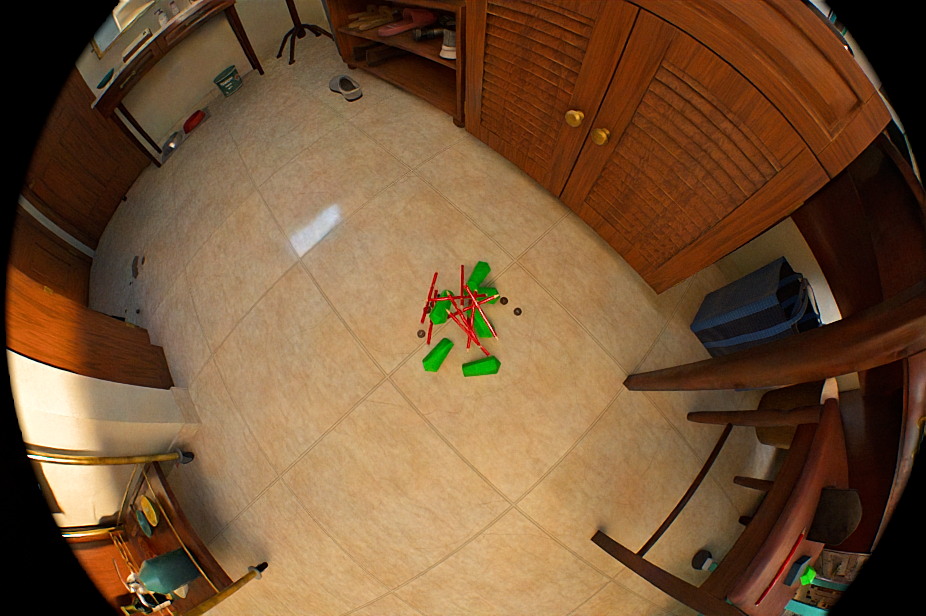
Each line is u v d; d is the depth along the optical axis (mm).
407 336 668
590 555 521
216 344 641
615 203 561
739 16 94
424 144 832
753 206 288
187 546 291
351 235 737
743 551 183
